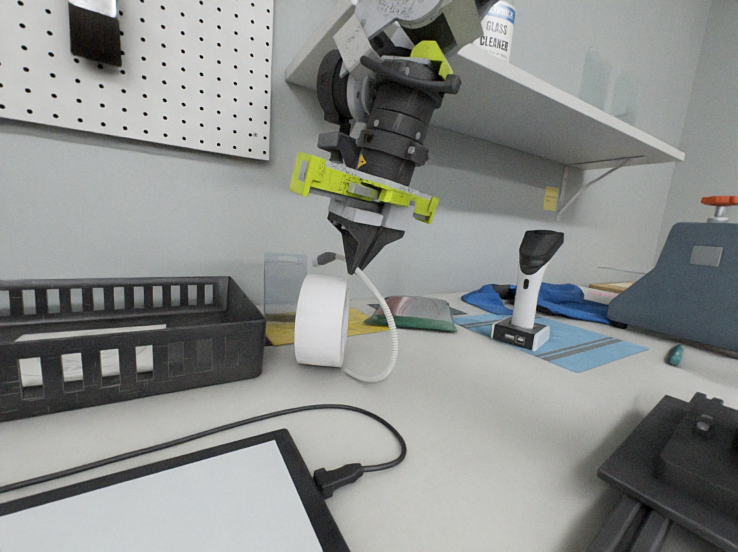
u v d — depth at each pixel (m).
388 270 0.778
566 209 1.121
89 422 0.247
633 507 0.181
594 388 0.369
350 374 0.351
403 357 0.415
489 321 0.613
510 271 1.022
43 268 0.464
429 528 0.181
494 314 0.669
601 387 0.373
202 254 0.565
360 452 0.237
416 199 0.349
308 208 0.648
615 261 1.384
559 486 0.219
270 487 0.189
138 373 0.318
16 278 0.451
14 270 0.449
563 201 1.103
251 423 0.261
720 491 0.174
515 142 0.855
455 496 0.204
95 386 0.262
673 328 0.565
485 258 0.950
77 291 0.488
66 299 0.435
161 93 0.479
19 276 0.453
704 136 1.431
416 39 0.278
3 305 0.450
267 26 0.534
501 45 0.573
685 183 1.487
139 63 0.460
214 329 0.300
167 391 0.291
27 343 0.235
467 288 0.933
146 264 0.526
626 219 1.366
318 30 0.445
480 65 0.475
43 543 0.149
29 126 0.432
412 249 0.804
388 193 0.288
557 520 0.192
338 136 0.340
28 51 0.404
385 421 0.271
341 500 0.195
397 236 0.339
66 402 0.255
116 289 0.512
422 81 0.253
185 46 0.484
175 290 0.554
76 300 0.489
